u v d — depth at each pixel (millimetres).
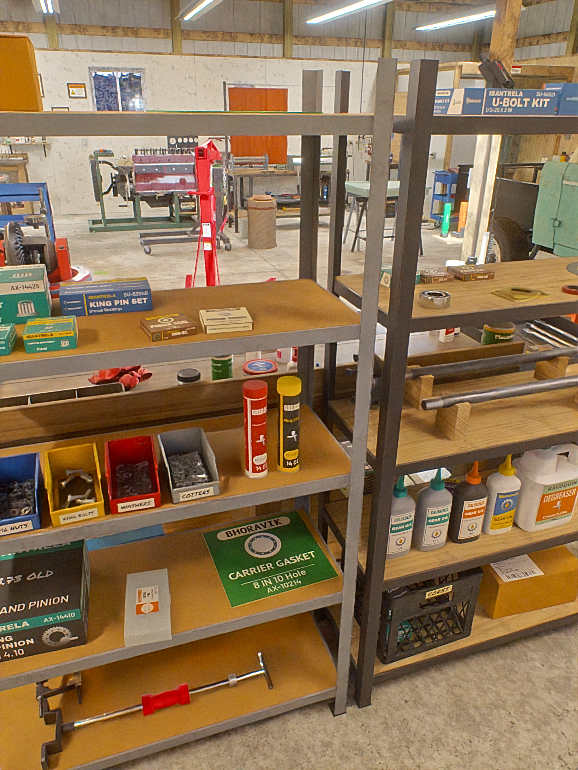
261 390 1258
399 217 1160
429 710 1770
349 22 10144
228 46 9695
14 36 908
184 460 1388
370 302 1191
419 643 1849
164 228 8763
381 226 1128
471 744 1677
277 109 8465
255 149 8601
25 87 940
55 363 1039
